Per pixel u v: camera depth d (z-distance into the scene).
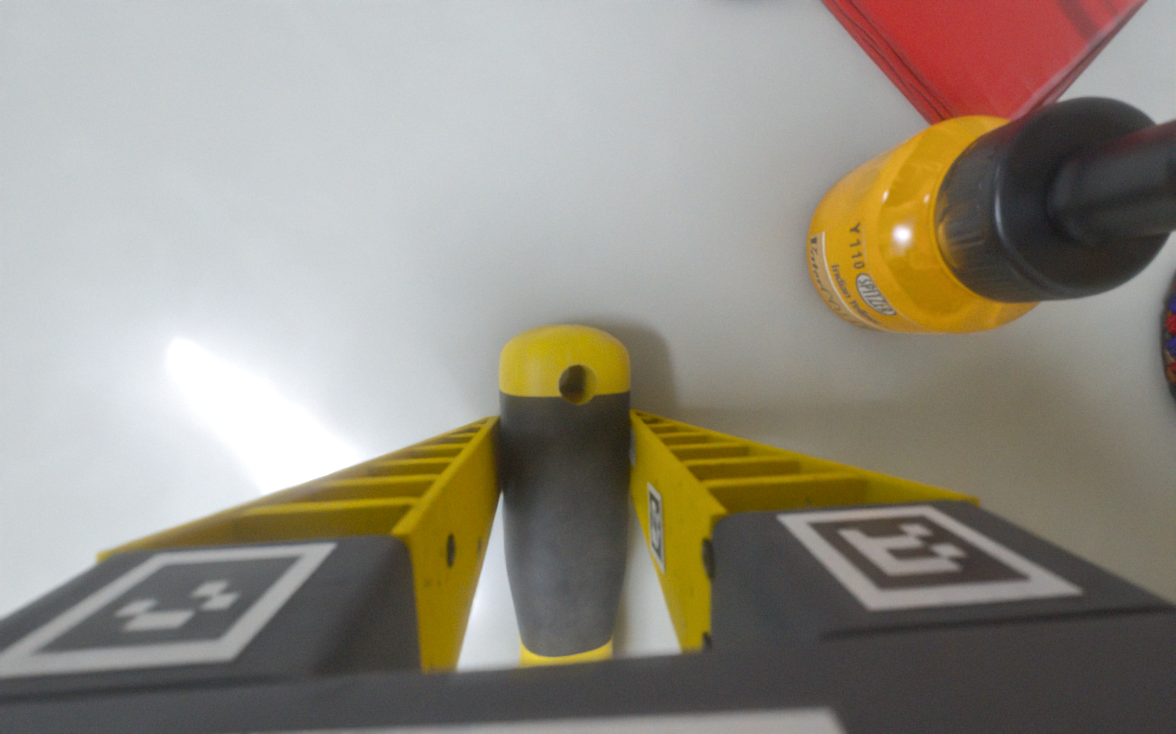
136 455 0.140
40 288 0.136
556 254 0.148
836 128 0.155
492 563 0.150
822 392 0.158
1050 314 0.164
